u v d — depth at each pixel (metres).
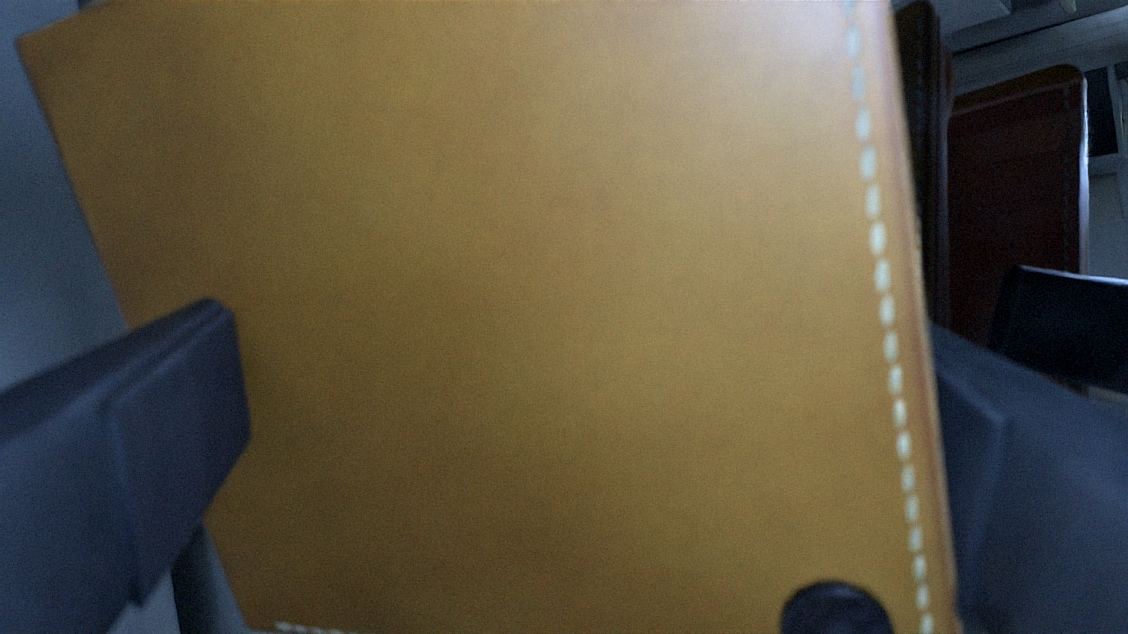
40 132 0.322
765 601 0.090
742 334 0.081
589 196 0.080
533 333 0.087
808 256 0.077
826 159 0.074
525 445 0.093
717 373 0.083
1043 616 0.071
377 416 0.101
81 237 0.329
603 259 0.082
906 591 0.085
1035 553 0.072
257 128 0.091
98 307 0.331
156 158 0.100
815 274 0.077
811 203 0.076
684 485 0.088
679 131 0.076
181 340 0.094
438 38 0.079
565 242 0.082
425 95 0.082
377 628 0.118
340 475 0.109
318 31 0.083
